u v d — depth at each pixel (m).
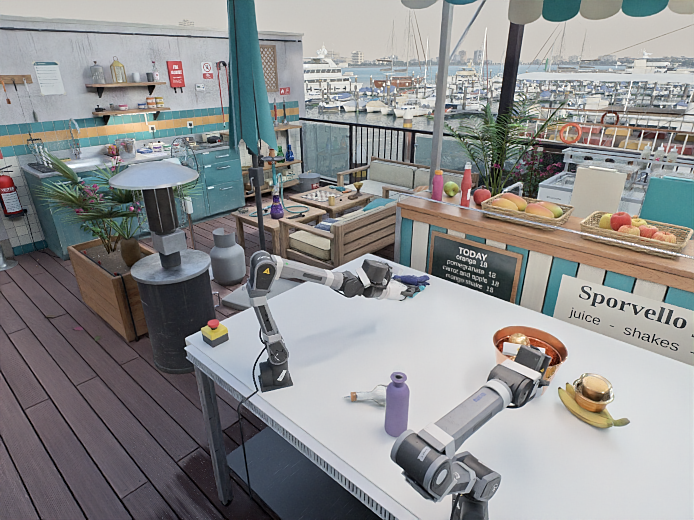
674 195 1.857
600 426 1.175
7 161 4.255
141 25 4.791
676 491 1.017
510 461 1.096
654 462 1.091
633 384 1.355
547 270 1.831
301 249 3.898
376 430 1.190
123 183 2.285
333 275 1.278
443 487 0.704
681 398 1.298
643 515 0.963
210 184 5.319
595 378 1.211
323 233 3.549
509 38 4.440
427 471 0.670
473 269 2.060
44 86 4.313
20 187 4.392
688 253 1.621
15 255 4.521
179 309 2.612
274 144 3.113
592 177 2.047
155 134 5.246
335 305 1.807
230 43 2.773
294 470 1.848
